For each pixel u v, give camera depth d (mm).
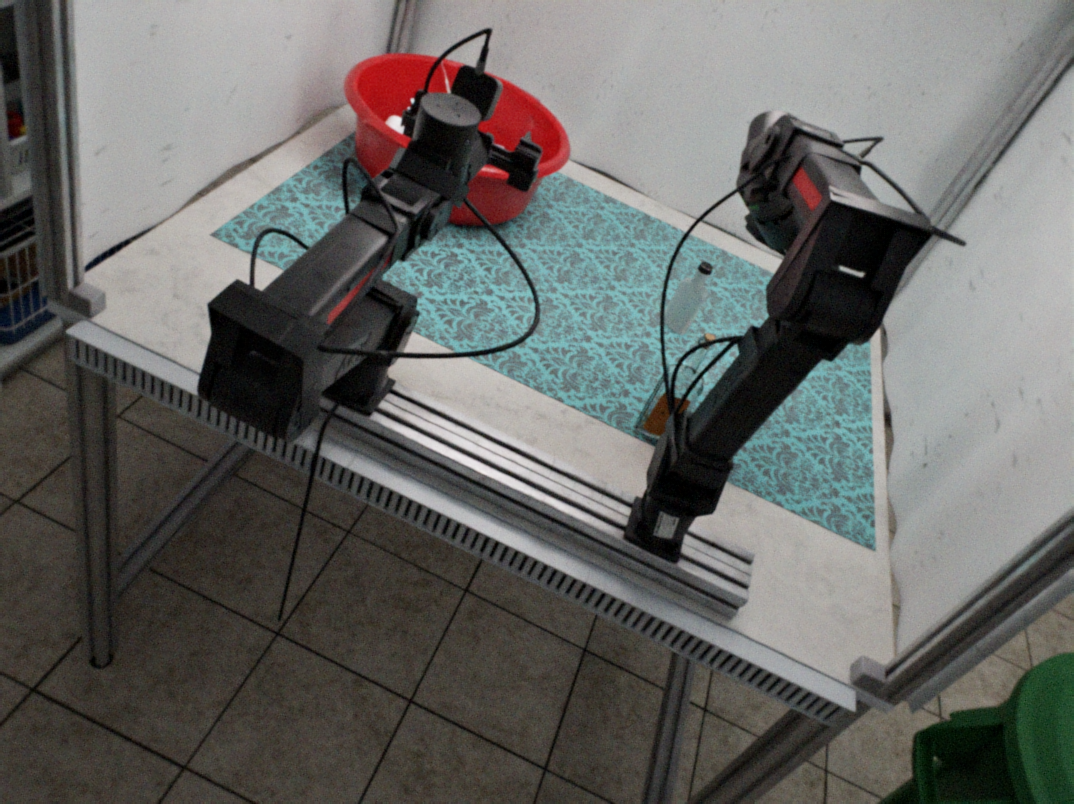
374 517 2037
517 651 1901
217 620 1724
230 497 1945
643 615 974
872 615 1075
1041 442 960
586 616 2032
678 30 1548
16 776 1416
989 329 1227
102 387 1130
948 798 1378
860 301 716
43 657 1564
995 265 1296
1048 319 1059
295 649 1734
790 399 1366
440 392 1111
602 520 994
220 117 1218
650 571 987
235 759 1546
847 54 1487
